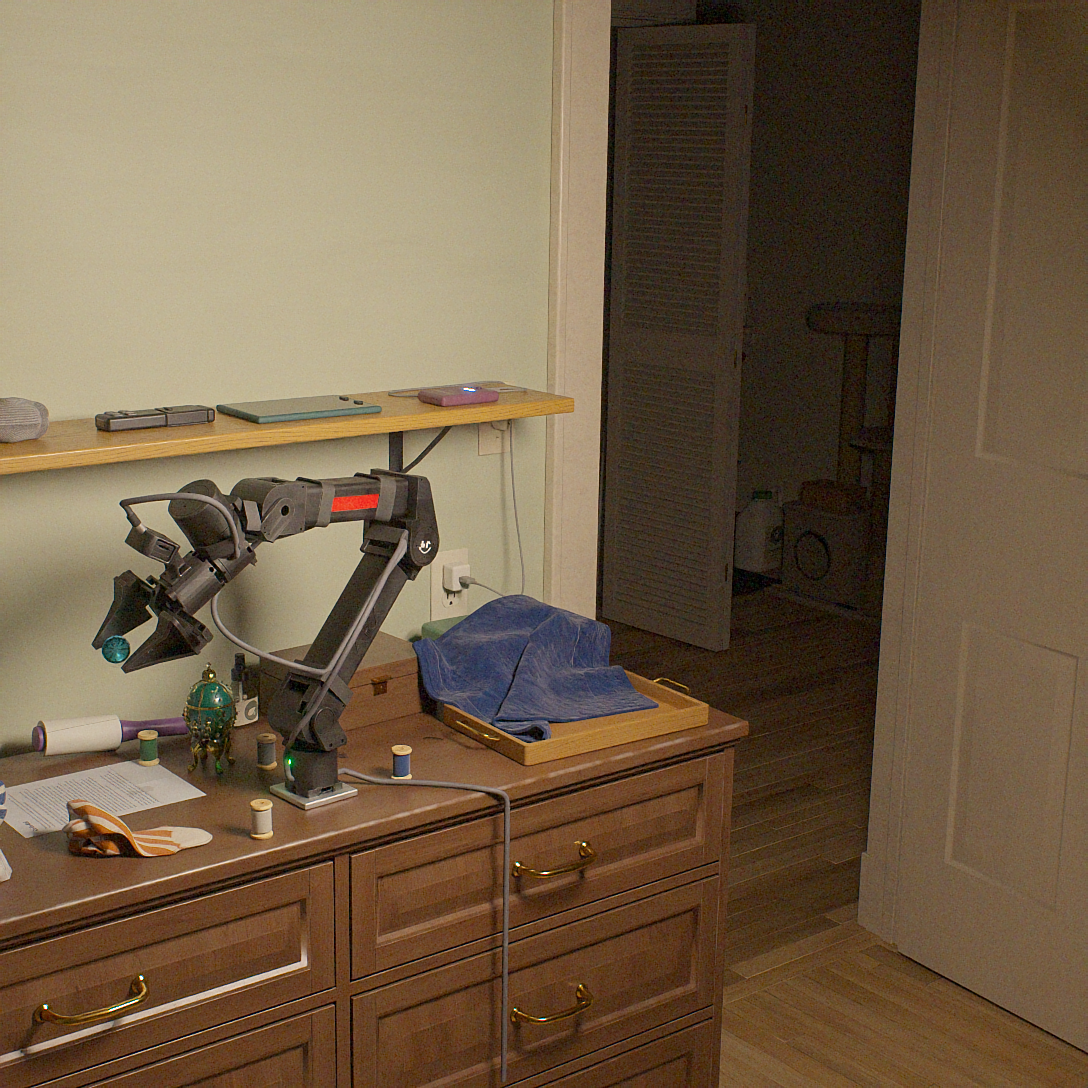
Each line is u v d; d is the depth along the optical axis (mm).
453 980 2305
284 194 2475
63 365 2322
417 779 2292
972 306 3332
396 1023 2266
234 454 2506
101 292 2335
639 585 6036
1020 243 3222
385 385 2642
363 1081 2243
